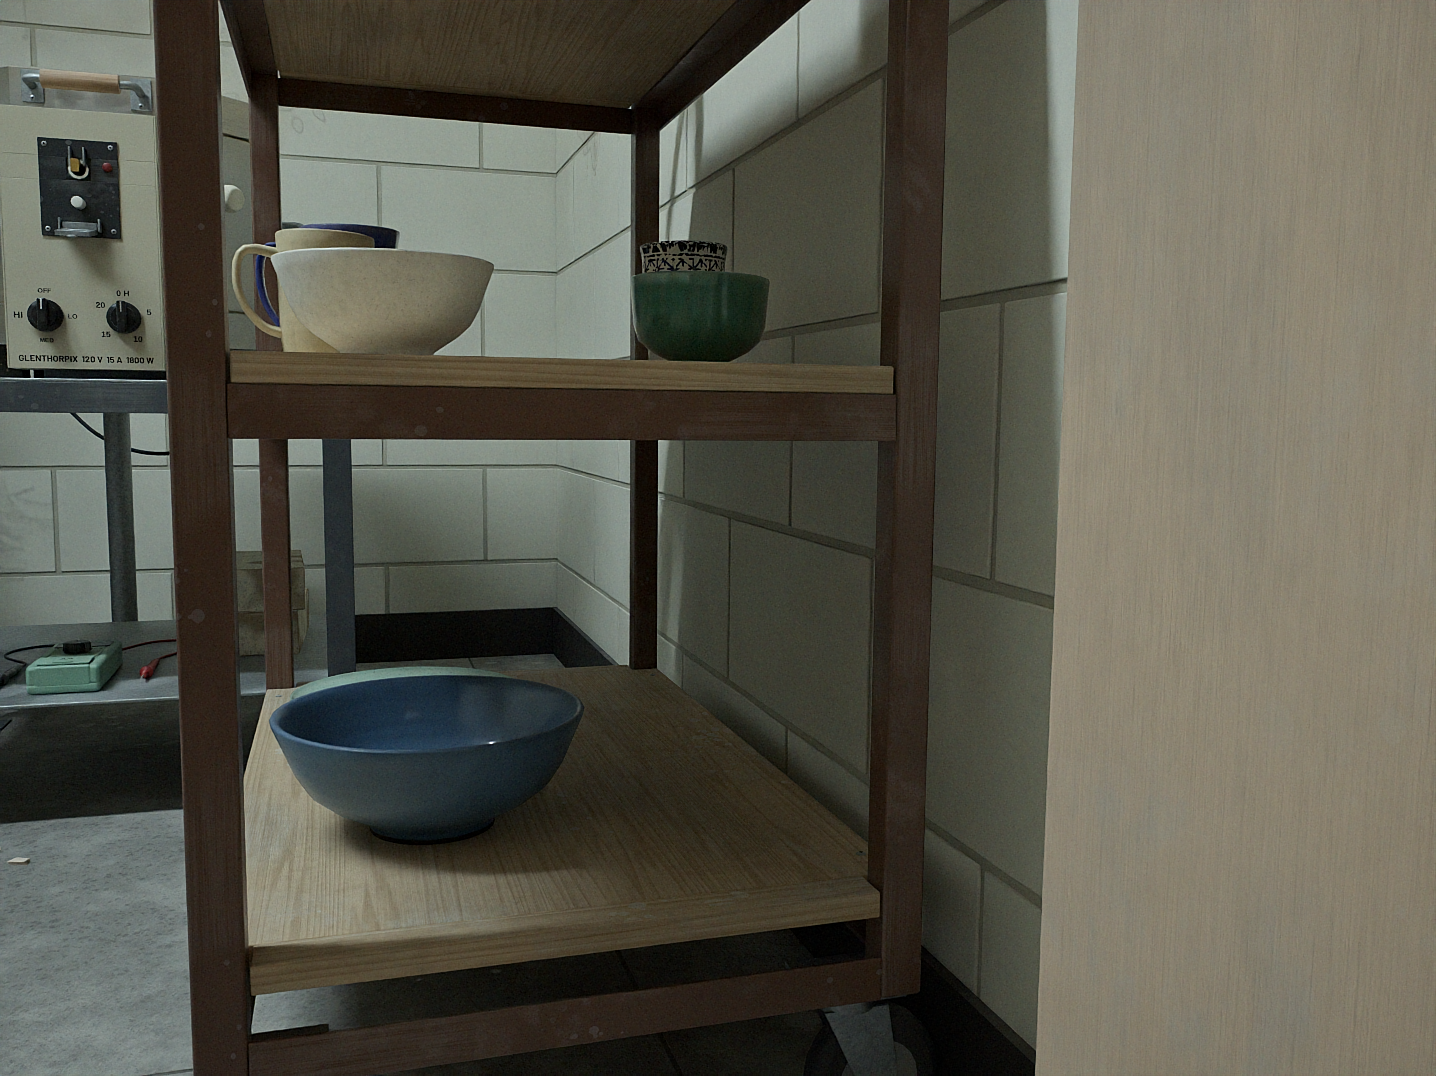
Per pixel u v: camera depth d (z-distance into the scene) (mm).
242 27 1147
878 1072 848
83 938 1179
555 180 2488
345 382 674
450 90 1381
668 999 771
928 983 926
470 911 772
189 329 646
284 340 956
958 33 870
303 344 945
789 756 1237
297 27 1158
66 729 1937
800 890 811
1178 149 427
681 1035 1009
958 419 883
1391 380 342
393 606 2480
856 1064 842
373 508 2448
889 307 783
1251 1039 402
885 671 800
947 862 914
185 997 1064
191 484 655
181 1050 976
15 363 1422
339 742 970
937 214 770
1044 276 771
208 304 648
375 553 2458
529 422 706
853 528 1069
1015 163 801
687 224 1555
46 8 2185
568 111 1432
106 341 1449
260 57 1245
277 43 1209
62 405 1424
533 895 798
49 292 1425
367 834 909
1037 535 785
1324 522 367
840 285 1085
